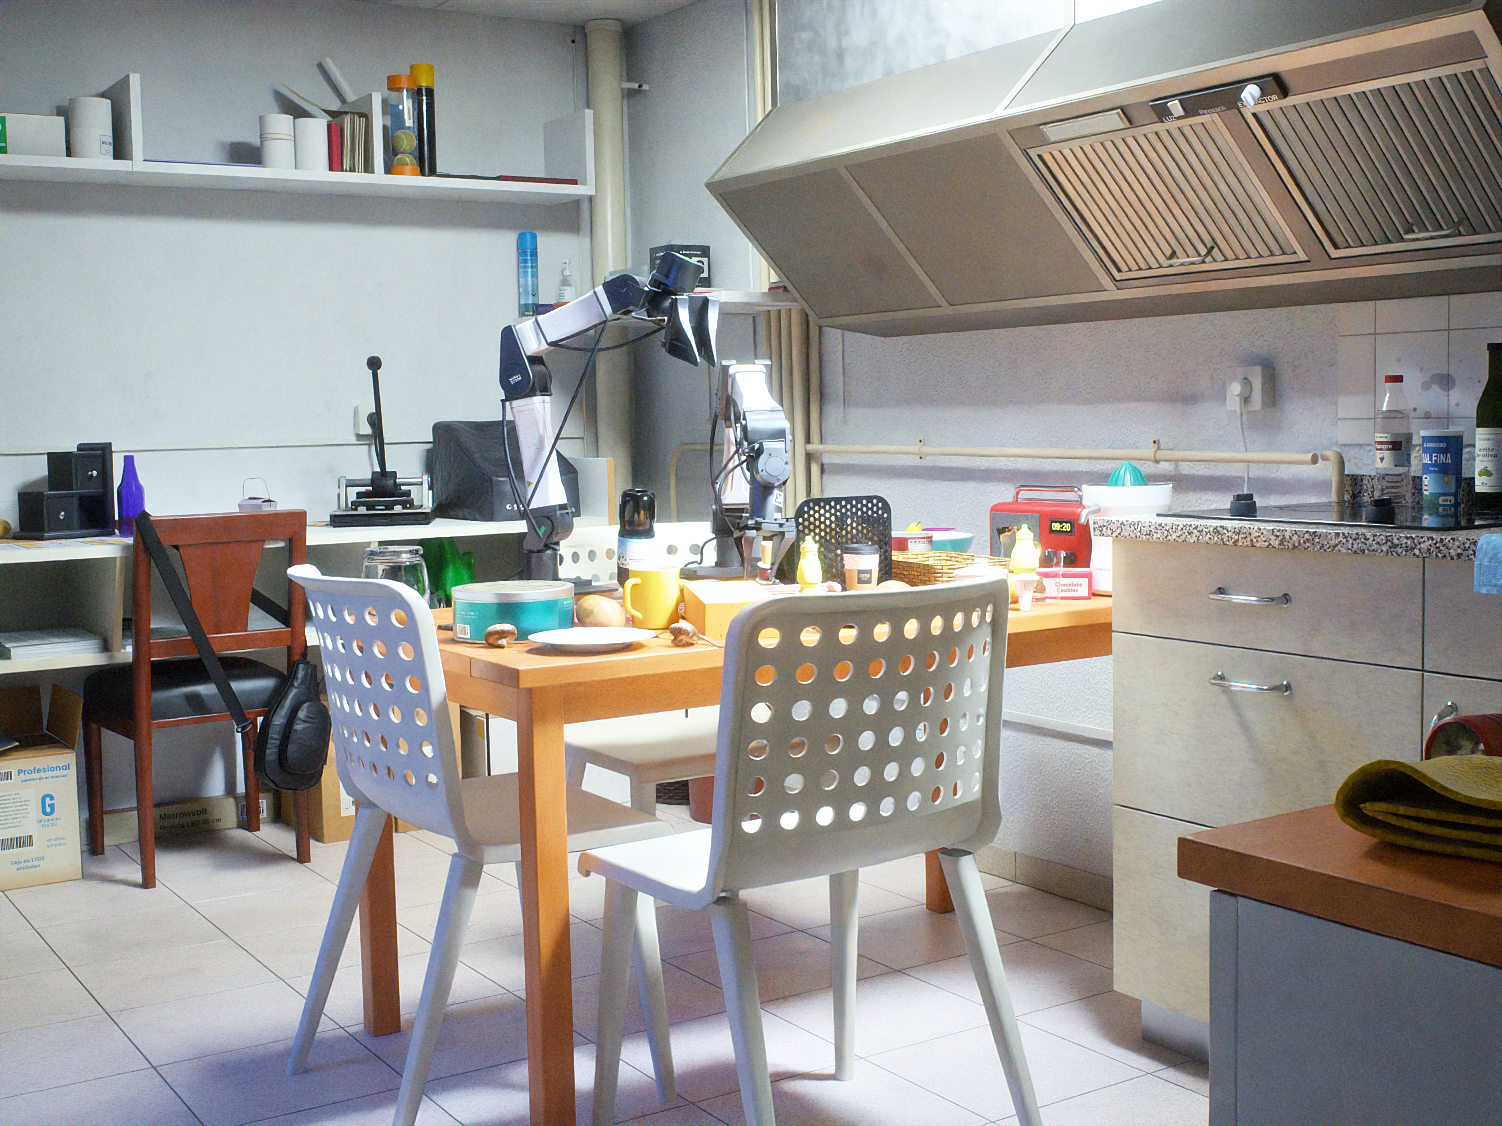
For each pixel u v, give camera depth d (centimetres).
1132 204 314.5
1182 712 279.7
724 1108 275.5
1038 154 320.3
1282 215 291.7
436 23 498.5
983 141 326.2
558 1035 253.2
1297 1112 81.7
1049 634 301.7
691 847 259.2
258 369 476.5
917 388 423.7
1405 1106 76.6
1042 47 328.9
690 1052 300.1
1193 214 306.6
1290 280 302.8
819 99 393.6
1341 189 279.5
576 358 528.3
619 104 518.0
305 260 481.8
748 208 399.1
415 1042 256.5
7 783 412.5
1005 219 341.2
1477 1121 73.6
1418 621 241.8
